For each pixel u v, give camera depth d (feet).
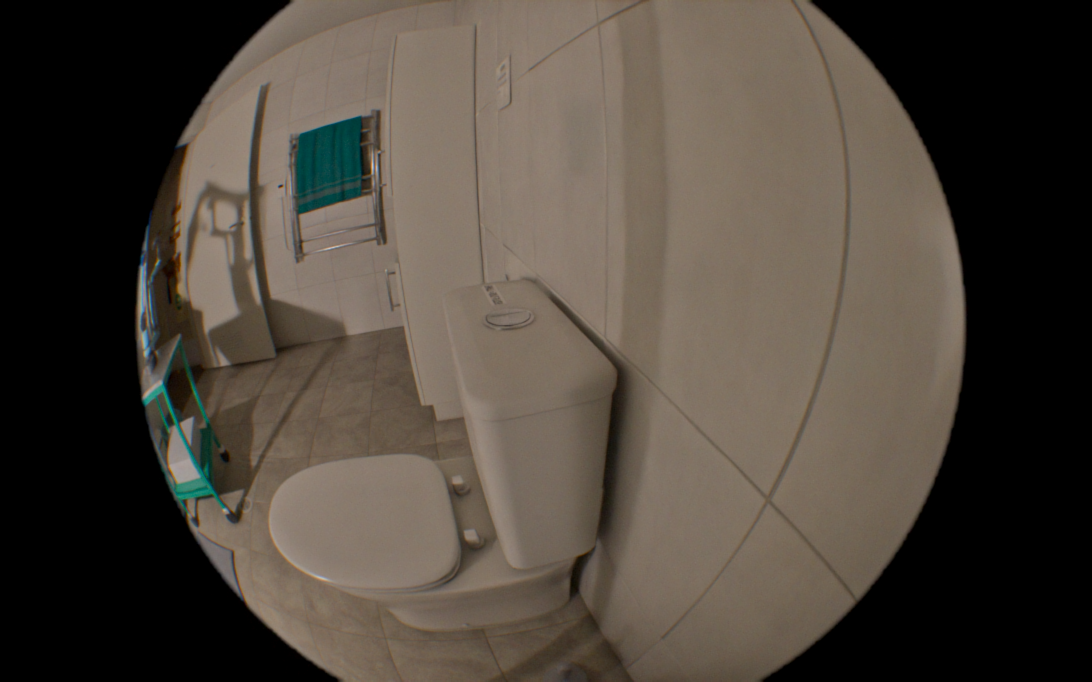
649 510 1.382
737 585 0.804
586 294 1.708
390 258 7.650
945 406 0.203
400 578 1.550
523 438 1.339
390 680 1.346
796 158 0.544
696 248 0.938
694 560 1.060
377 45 5.481
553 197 1.900
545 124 1.817
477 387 1.305
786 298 0.668
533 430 1.338
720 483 0.937
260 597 1.532
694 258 0.954
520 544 1.619
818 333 0.590
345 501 2.023
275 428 4.703
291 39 3.823
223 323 6.018
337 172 6.184
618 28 0.955
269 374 6.235
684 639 1.058
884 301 0.409
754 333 0.780
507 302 2.003
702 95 0.741
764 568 0.702
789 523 0.651
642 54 0.900
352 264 7.393
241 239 5.598
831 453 0.548
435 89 3.584
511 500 1.461
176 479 1.675
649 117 0.985
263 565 2.171
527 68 1.913
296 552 1.482
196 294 5.388
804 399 0.638
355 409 5.412
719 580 0.902
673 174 0.957
